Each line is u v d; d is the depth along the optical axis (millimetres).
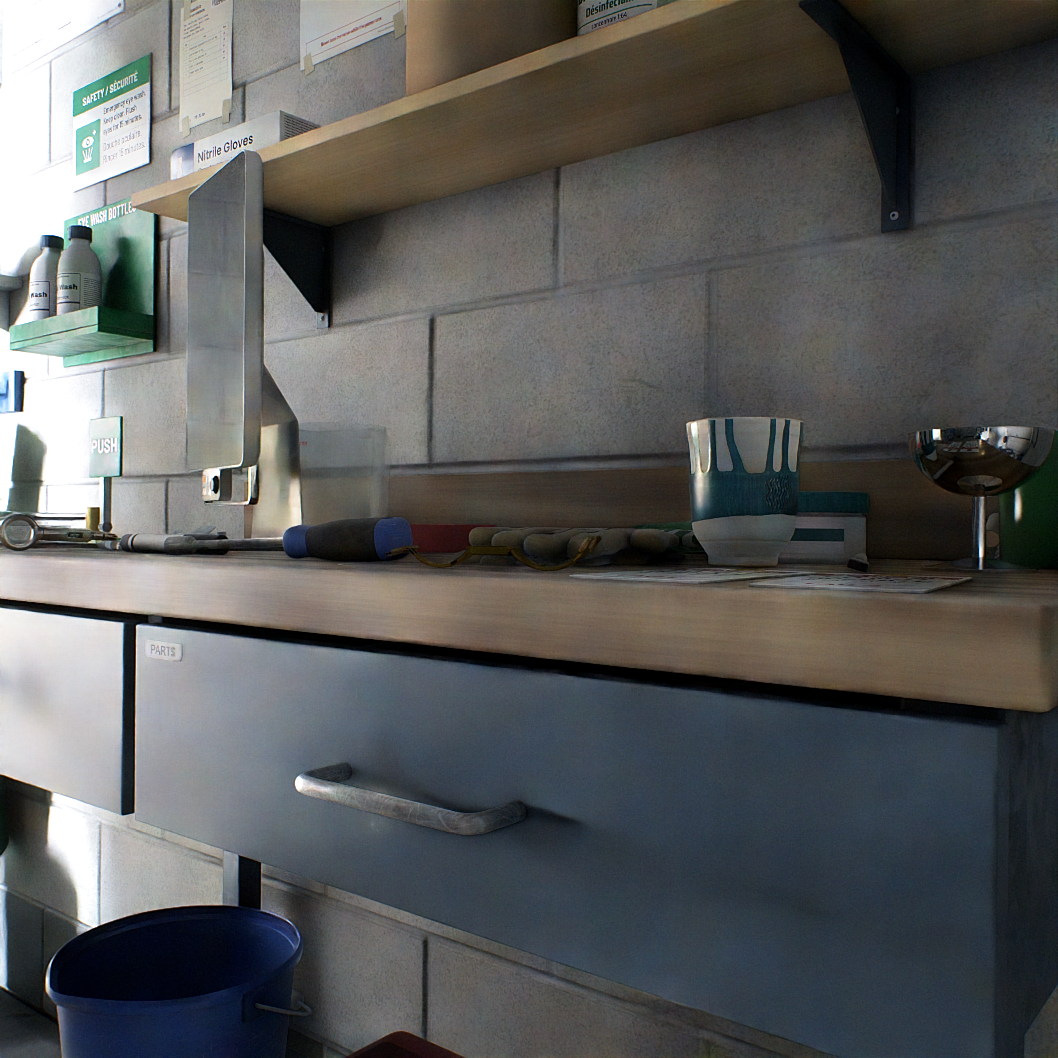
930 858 391
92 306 1751
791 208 1020
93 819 1847
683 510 1067
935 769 390
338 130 1109
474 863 534
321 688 609
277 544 780
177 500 1680
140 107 1745
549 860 504
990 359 905
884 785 402
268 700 640
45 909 1953
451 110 1035
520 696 515
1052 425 874
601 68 937
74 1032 1041
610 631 479
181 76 1675
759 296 1041
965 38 873
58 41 1922
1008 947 400
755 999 435
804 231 1012
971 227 919
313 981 1464
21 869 2005
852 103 982
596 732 487
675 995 459
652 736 467
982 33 864
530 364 1225
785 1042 1021
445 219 1311
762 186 1040
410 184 1261
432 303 1325
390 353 1373
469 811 536
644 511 1097
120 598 743
